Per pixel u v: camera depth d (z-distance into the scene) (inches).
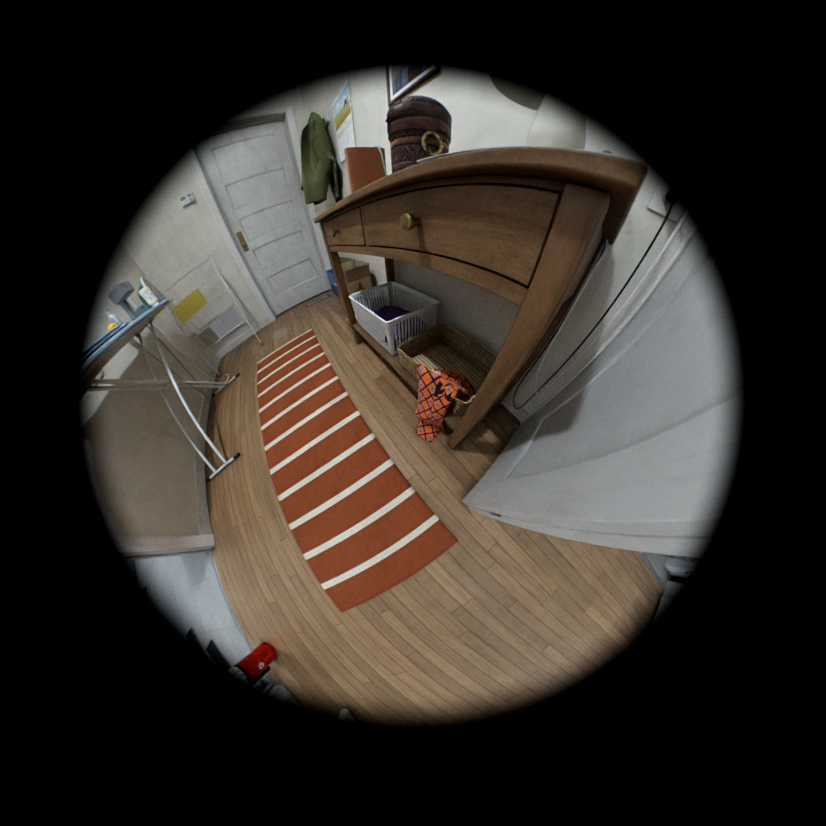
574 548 14.16
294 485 22.99
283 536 17.81
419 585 15.00
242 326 47.86
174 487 11.44
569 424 11.09
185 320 22.59
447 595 13.77
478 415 15.01
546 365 19.03
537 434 17.20
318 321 51.41
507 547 17.14
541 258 4.20
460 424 19.21
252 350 46.40
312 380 35.82
